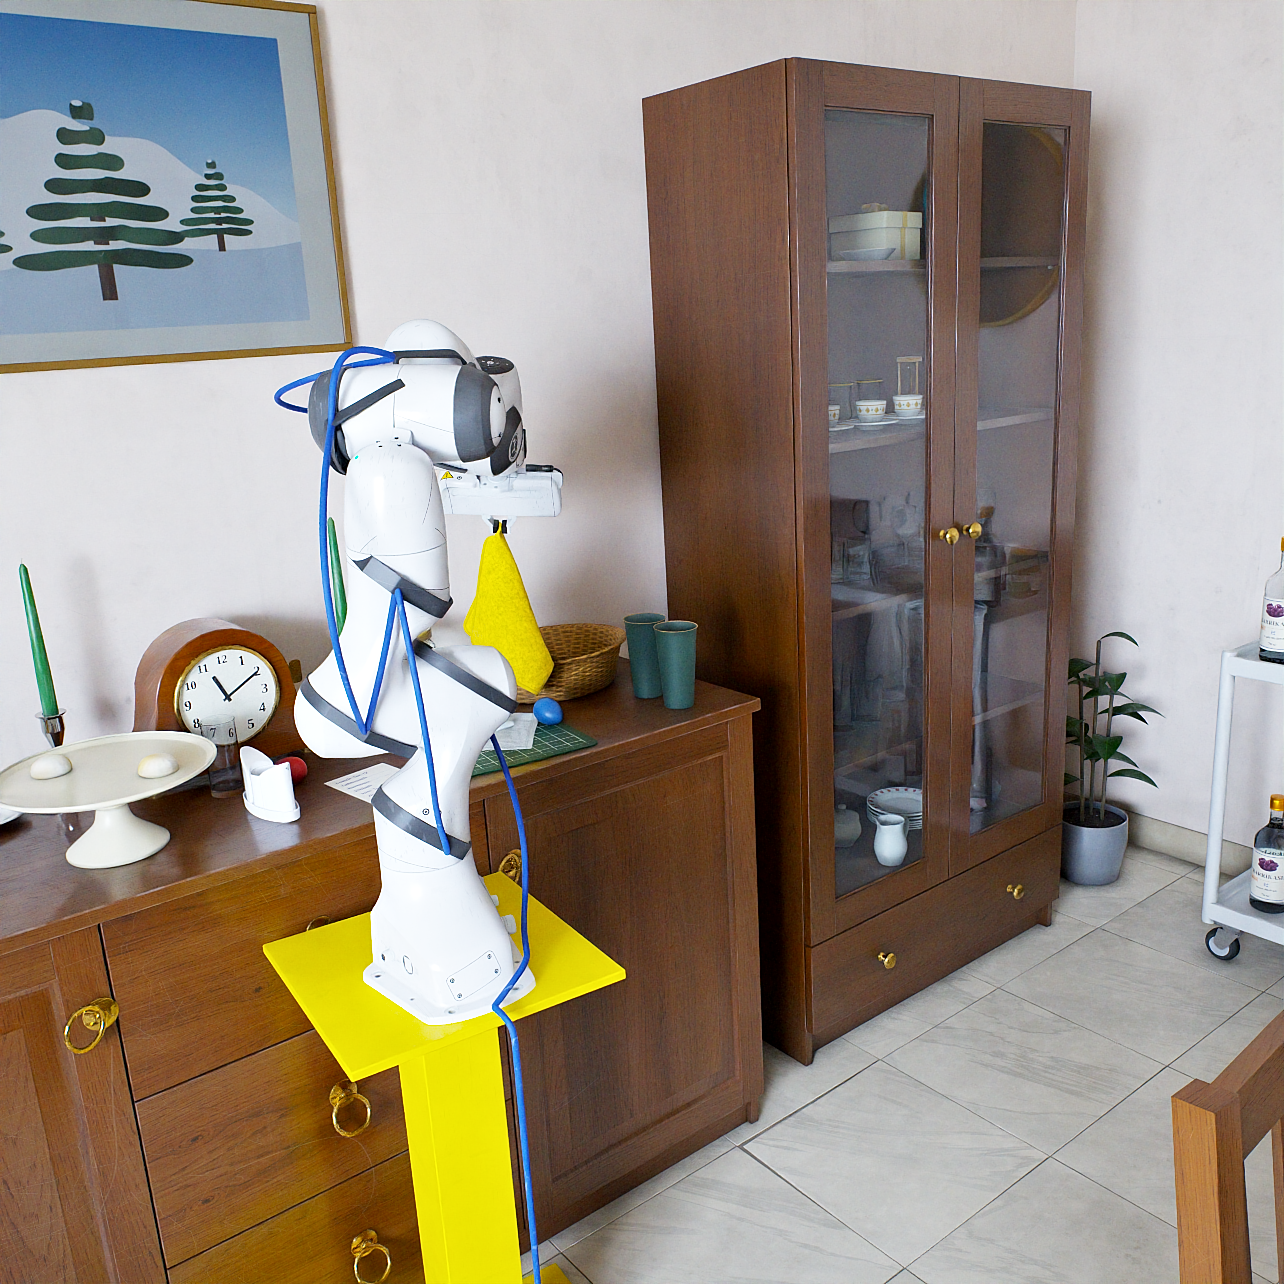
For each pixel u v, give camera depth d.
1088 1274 1.909
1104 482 3.237
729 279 2.177
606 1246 2.024
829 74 2.010
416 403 1.296
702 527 2.379
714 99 2.114
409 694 1.343
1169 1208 2.036
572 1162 2.015
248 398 1.923
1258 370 2.863
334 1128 1.707
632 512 2.441
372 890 1.677
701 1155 2.229
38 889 1.492
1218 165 2.838
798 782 2.310
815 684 2.255
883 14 2.627
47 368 1.723
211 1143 1.594
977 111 2.253
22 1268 1.469
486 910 1.413
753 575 2.290
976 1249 1.972
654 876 2.008
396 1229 1.805
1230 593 3.028
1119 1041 2.496
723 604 2.377
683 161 2.208
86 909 1.431
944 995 2.699
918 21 2.696
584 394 2.319
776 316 2.104
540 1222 1.984
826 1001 2.443
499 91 2.098
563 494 2.329
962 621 2.500
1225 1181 0.892
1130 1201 2.057
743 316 2.168
